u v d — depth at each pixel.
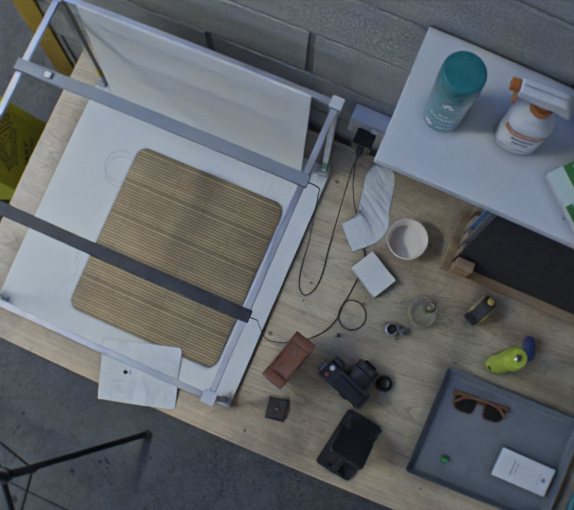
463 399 2.273
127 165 2.351
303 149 2.133
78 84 1.812
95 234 2.325
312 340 2.300
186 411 2.274
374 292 2.293
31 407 3.043
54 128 2.377
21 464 3.015
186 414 2.273
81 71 2.399
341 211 2.347
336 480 2.251
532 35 1.438
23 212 1.774
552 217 1.512
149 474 3.013
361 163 2.365
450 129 1.513
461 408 2.270
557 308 2.297
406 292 2.318
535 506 2.236
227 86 1.941
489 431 2.264
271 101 1.921
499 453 2.256
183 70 1.956
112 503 2.998
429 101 1.459
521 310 2.312
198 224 2.325
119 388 2.280
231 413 2.274
